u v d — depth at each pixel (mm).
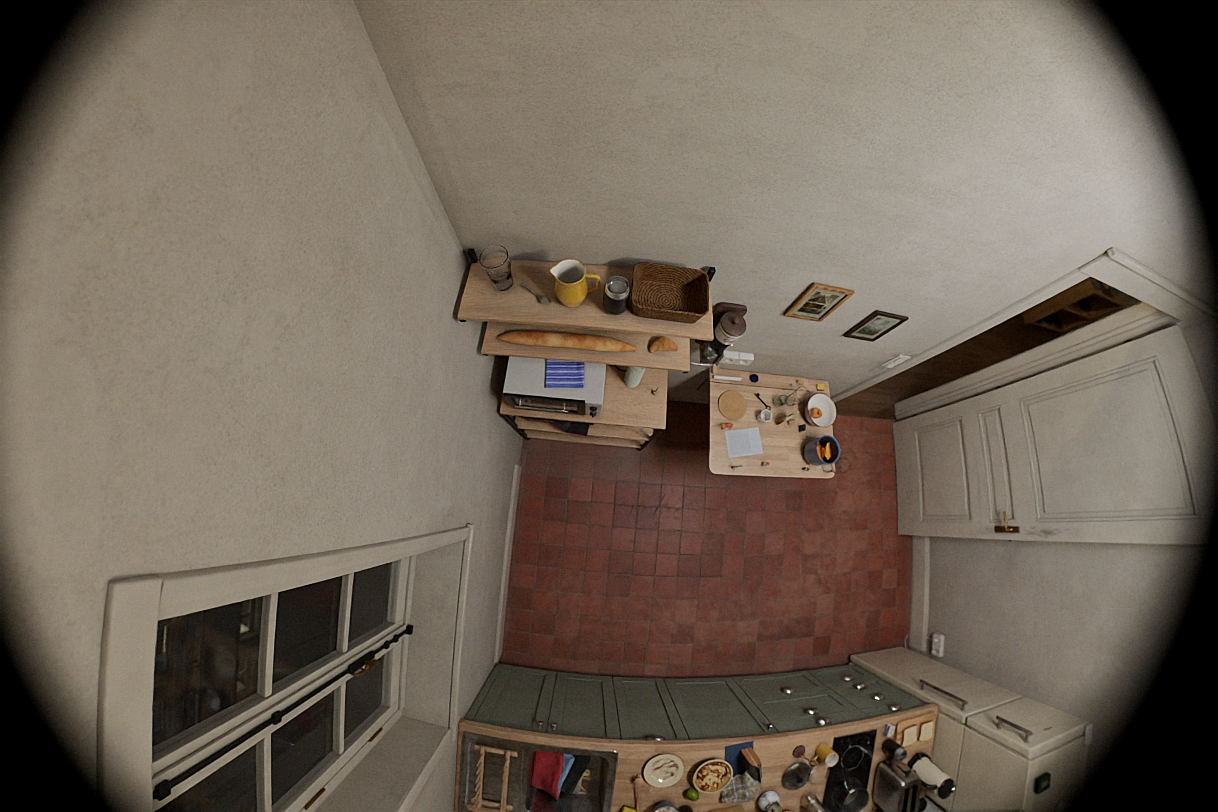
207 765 350
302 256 486
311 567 524
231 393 381
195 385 324
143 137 204
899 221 775
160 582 251
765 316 1398
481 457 1638
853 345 1510
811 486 2498
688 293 1156
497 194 922
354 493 691
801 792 1136
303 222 472
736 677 1983
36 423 152
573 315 1135
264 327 431
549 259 1207
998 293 914
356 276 642
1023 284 831
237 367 389
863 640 2106
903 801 951
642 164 789
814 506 2450
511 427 2217
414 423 968
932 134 522
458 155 789
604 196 907
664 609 2253
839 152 641
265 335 435
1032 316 2901
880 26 375
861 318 1280
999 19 285
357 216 607
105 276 203
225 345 365
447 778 1106
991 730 899
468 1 438
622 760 1242
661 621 2228
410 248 835
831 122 578
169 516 284
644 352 1421
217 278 338
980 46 335
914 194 679
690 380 2242
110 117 168
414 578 1372
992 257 777
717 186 820
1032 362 1414
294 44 342
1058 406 1215
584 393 1558
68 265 167
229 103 286
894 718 1225
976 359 2842
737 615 2224
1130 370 852
